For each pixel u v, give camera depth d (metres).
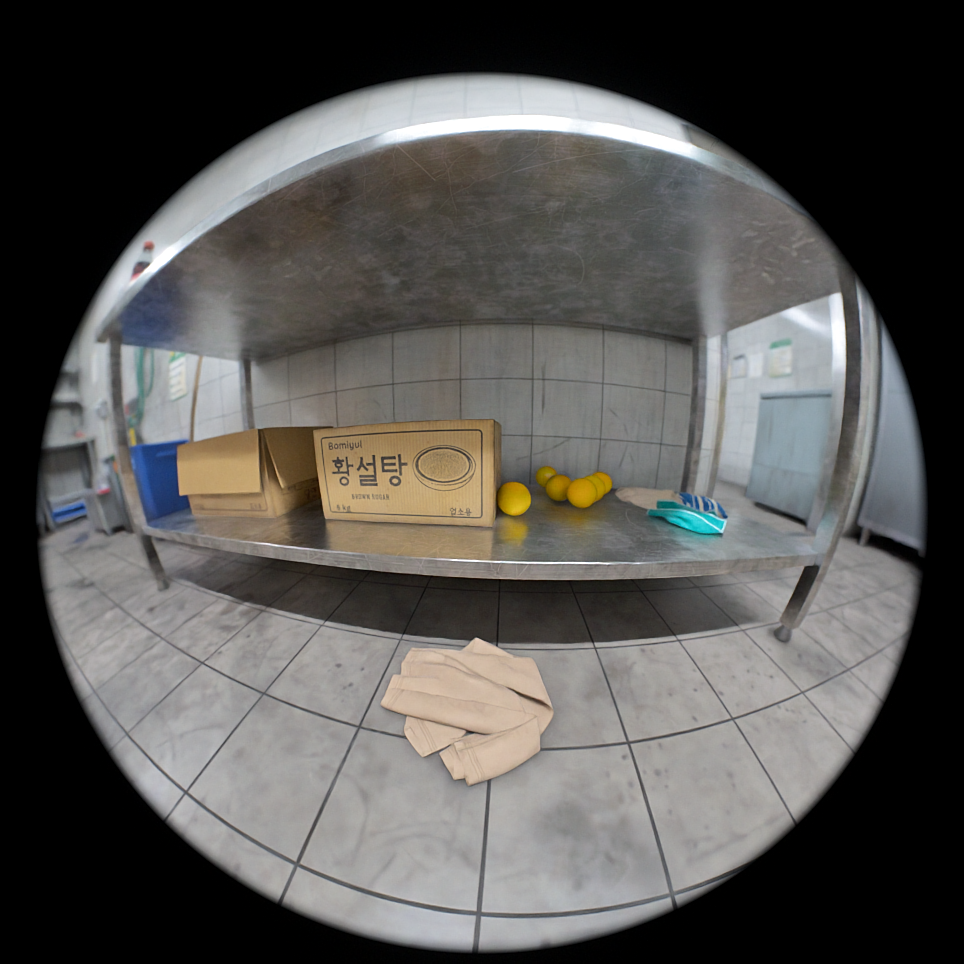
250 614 0.495
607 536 0.432
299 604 0.562
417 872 0.126
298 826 0.145
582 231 0.307
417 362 0.814
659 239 0.279
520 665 0.400
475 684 0.346
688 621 0.488
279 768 0.206
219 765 0.176
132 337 0.307
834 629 0.321
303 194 0.184
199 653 0.345
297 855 0.114
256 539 0.403
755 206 0.130
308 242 0.290
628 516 0.540
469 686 0.346
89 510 0.756
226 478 0.478
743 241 0.204
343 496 0.499
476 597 0.635
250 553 0.399
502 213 0.282
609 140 0.123
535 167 0.184
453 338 0.780
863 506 0.665
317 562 0.384
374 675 0.393
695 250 0.275
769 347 1.681
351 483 0.488
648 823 0.155
